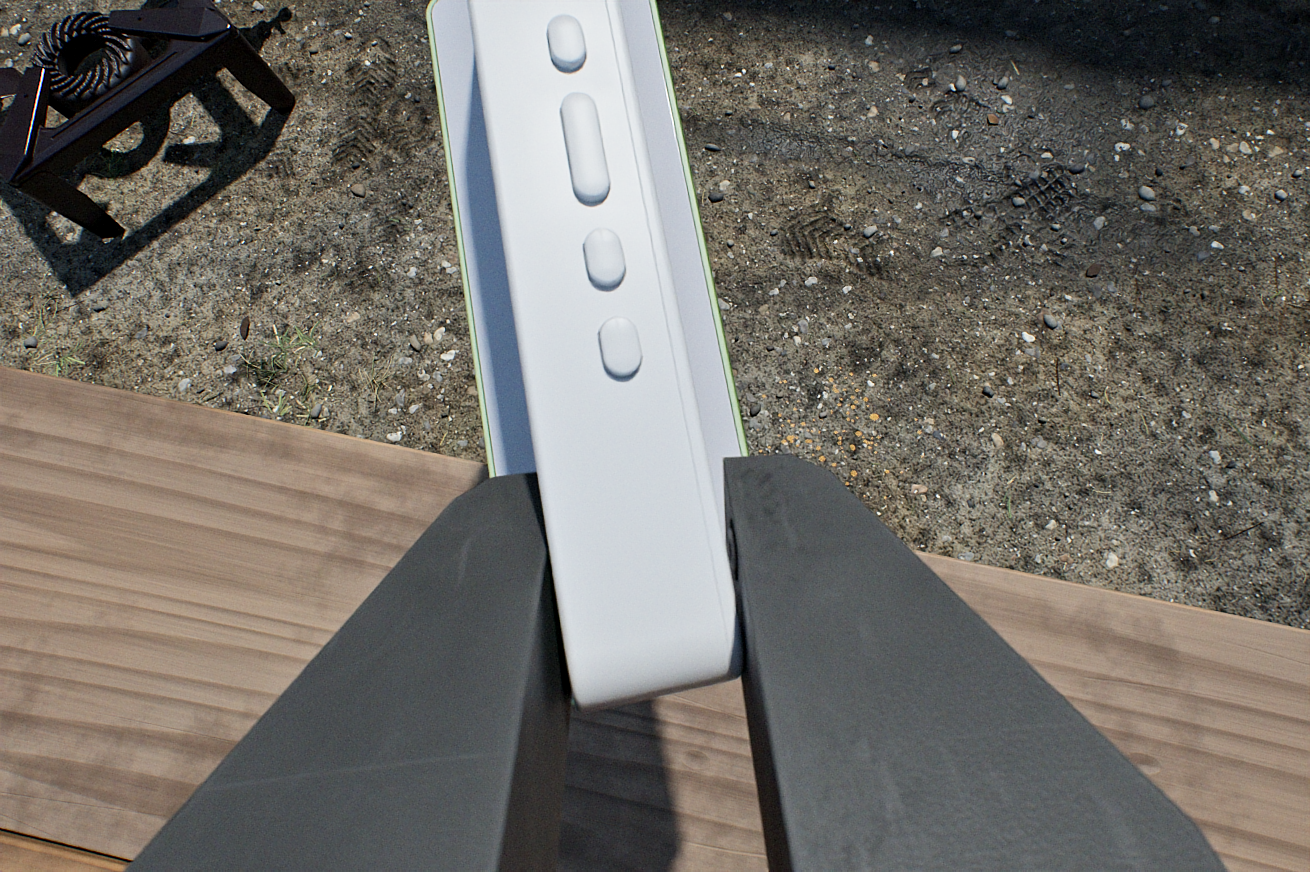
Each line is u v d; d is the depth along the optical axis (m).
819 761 0.066
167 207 1.223
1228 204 1.097
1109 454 1.020
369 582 0.283
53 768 0.274
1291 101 1.129
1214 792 0.246
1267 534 0.981
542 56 0.101
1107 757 0.065
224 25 1.092
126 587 0.289
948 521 1.014
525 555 0.092
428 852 0.061
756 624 0.080
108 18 1.178
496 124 0.098
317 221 1.197
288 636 0.280
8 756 0.276
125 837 0.266
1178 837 0.059
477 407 1.101
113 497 0.298
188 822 0.065
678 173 0.156
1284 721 0.250
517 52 0.101
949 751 0.066
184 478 0.298
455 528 0.098
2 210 1.242
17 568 0.294
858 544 0.090
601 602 0.088
